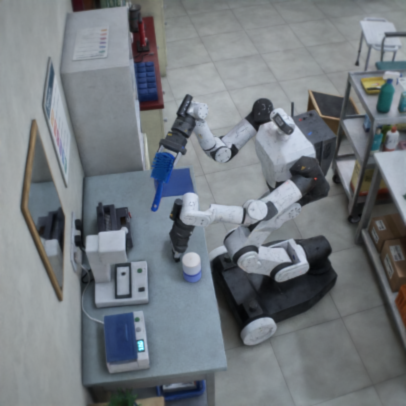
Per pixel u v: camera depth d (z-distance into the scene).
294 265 2.982
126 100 2.475
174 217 2.173
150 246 2.427
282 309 2.989
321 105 4.035
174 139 2.280
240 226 2.752
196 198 2.182
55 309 1.736
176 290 2.273
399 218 3.241
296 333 3.075
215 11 5.497
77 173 2.550
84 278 2.315
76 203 2.425
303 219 3.637
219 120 4.324
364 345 3.010
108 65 2.345
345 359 2.956
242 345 3.031
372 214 3.657
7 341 1.191
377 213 3.662
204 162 4.009
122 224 2.420
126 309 2.213
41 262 1.629
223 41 5.104
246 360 2.969
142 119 3.546
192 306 2.220
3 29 1.434
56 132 2.061
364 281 3.300
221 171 3.945
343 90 4.580
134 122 2.576
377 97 3.063
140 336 2.033
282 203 2.176
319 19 5.385
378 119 2.932
